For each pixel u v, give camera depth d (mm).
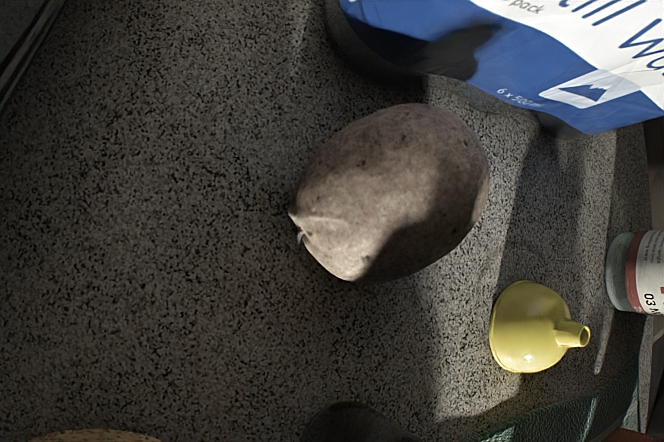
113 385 136
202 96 157
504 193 217
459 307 200
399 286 186
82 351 133
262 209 164
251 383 157
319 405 168
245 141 163
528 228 223
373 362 179
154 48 149
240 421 154
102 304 137
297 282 168
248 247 161
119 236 141
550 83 163
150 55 149
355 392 175
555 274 231
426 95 200
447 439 193
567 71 151
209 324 152
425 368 190
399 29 142
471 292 203
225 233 157
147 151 147
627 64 136
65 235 133
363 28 153
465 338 200
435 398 191
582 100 180
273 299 163
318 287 171
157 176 148
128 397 138
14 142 127
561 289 233
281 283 165
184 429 145
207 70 158
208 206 155
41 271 129
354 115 183
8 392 120
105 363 136
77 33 137
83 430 117
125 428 136
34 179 129
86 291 135
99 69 140
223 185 158
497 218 214
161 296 146
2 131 125
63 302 131
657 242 221
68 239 134
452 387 195
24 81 128
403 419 183
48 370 127
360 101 185
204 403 149
